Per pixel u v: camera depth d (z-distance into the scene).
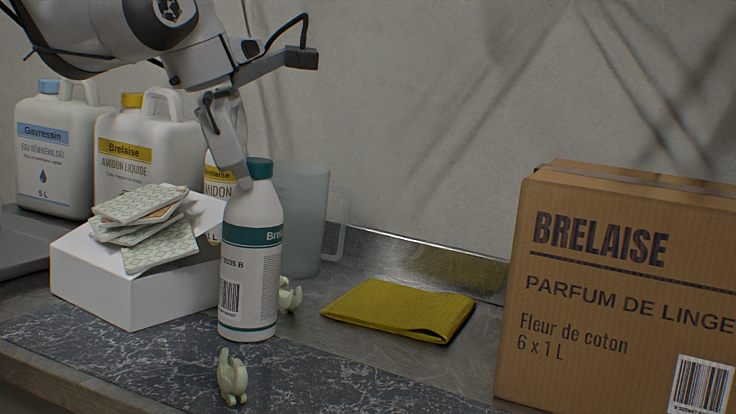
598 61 1.153
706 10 1.072
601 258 0.853
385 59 1.320
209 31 0.902
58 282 1.116
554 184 0.860
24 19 0.835
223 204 1.161
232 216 0.983
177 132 1.379
